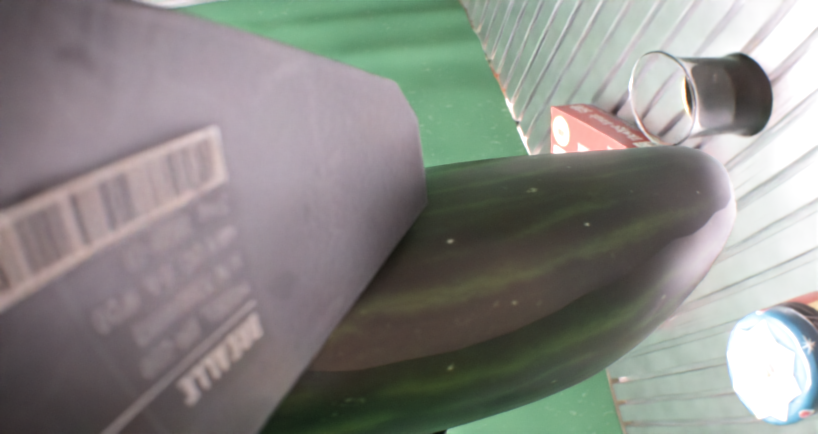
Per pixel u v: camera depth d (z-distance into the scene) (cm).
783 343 31.8
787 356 31.2
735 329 37.2
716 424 51.2
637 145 52.5
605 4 58.8
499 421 72.9
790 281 39.6
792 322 31.6
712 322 51.1
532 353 5.6
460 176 6.8
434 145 89.9
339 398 5.0
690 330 55.1
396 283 5.4
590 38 63.0
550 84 76.8
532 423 73.1
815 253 37.7
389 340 5.2
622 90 59.5
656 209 6.8
